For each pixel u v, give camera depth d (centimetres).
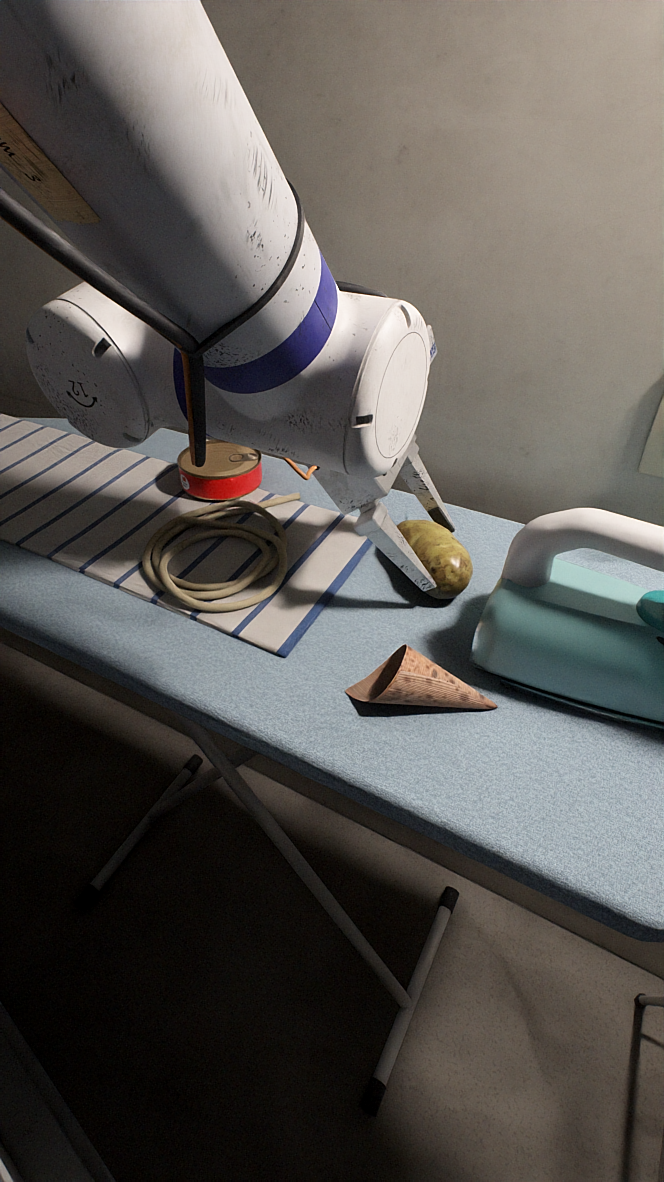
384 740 48.4
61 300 38.2
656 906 38.7
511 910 122.6
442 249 62.5
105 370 38.0
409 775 46.1
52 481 78.9
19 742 156.0
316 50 58.1
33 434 88.9
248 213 23.9
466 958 116.4
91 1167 80.9
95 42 17.1
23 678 172.0
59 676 172.1
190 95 19.8
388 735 48.8
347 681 53.0
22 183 21.1
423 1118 99.5
